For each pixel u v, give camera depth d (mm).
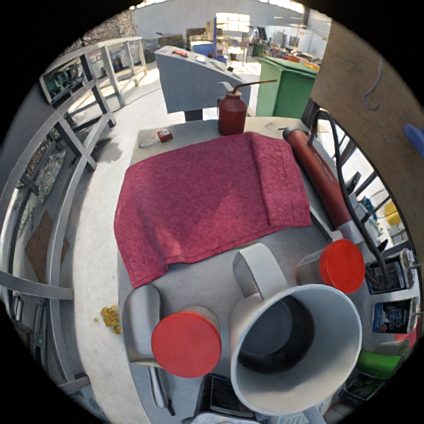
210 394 119
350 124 259
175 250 230
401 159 157
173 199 299
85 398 419
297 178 304
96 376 612
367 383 95
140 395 145
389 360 82
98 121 1546
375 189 1450
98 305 896
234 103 314
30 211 1243
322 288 94
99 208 1257
